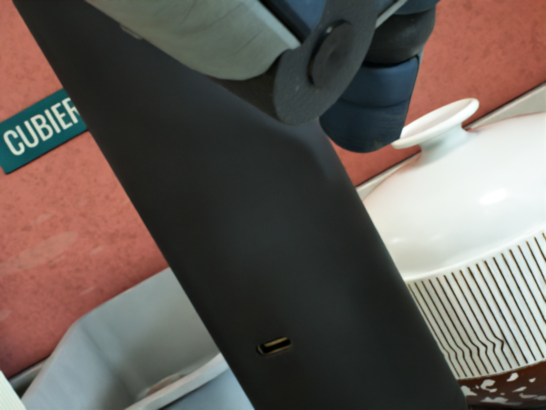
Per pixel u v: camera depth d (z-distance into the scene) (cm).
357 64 8.1
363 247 16.7
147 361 55.0
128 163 16.0
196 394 30.0
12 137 54.3
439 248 26.2
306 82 7.4
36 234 55.8
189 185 15.5
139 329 54.7
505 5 55.5
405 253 27.0
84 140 54.9
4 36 53.3
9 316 56.6
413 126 31.6
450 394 17.8
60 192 55.4
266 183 15.6
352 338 16.3
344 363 16.3
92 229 56.0
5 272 56.1
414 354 17.1
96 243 56.2
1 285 56.2
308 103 7.7
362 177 56.9
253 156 15.5
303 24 6.6
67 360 47.2
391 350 16.7
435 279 26.1
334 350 16.2
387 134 13.6
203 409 30.1
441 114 31.1
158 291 54.4
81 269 56.5
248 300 16.1
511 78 56.5
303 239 15.9
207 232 15.8
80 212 55.7
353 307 16.3
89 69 15.3
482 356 26.6
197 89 15.1
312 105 7.8
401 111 13.4
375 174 56.9
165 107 15.1
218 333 17.2
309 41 7.0
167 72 15.0
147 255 56.7
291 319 16.1
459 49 55.8
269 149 15.6
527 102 55.8
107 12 5.8
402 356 16.8
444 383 17.7
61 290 56.6
